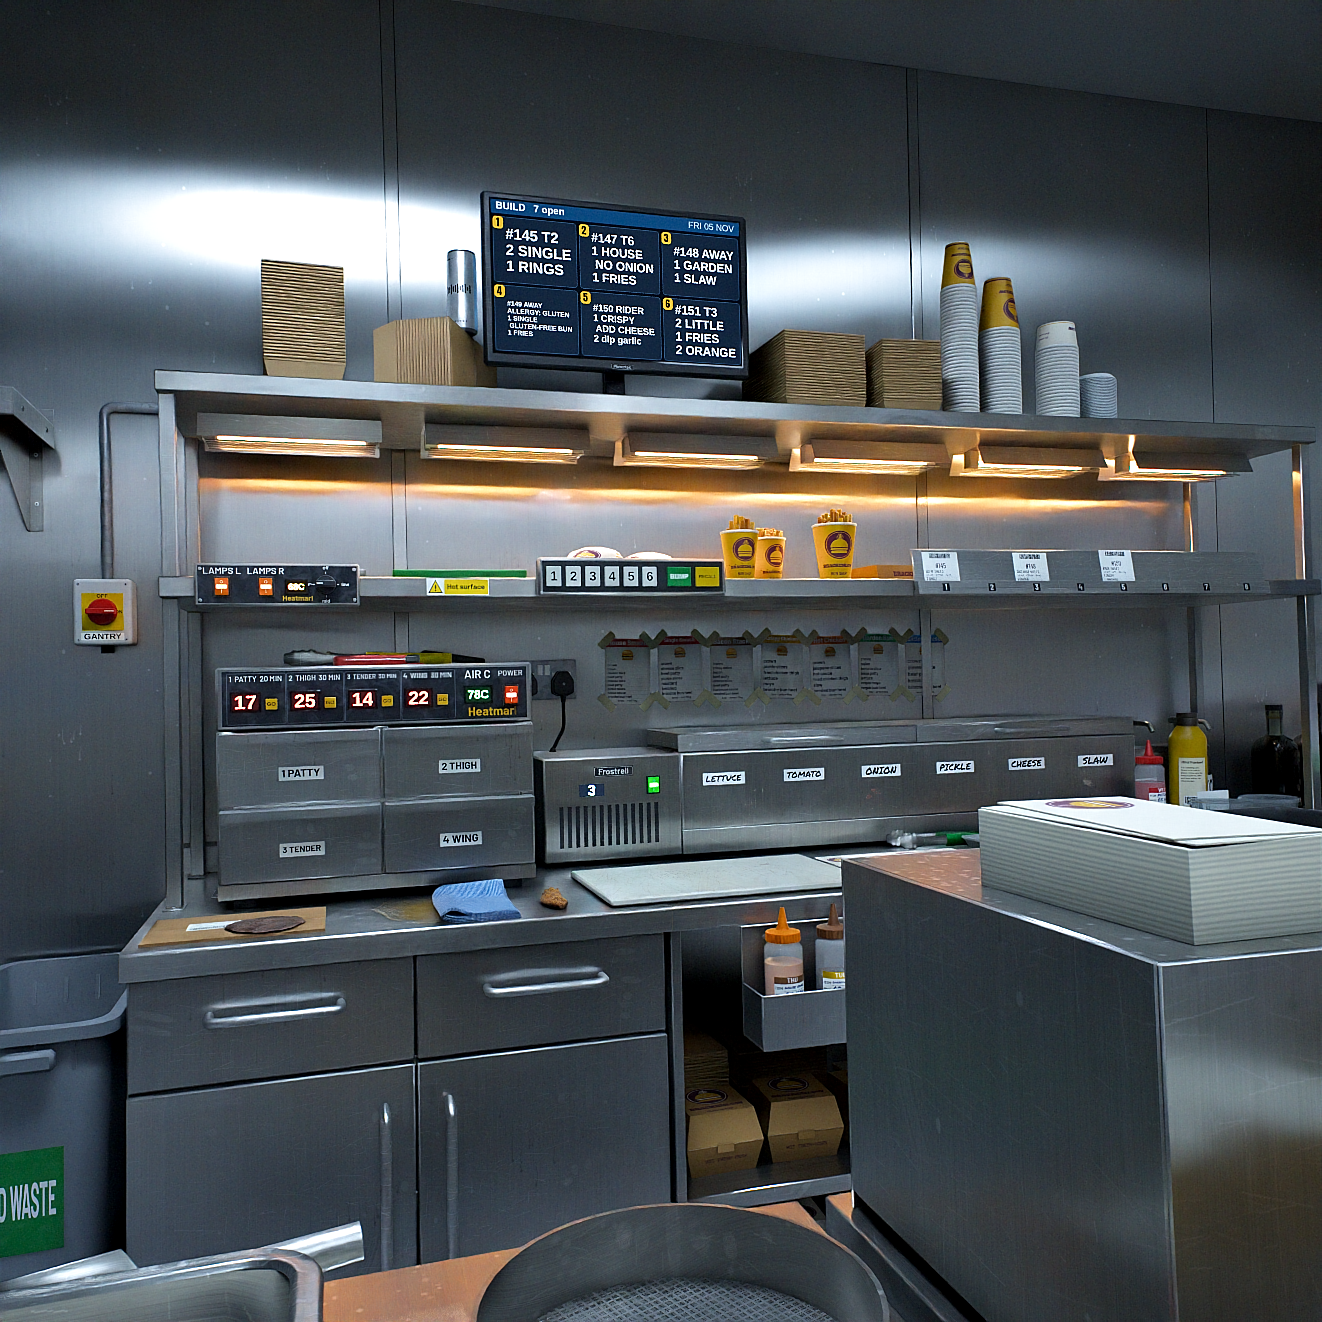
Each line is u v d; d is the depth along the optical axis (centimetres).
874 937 72.8
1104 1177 51.5
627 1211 66.4
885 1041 71.6
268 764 185.0
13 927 218.3
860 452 240.1
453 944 170.0
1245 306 305.4
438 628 242.4
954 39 267.2
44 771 220.4
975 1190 61.9
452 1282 68.6
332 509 236.9
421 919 174.6
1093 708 288.6
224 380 191.5
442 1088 171.5
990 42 269.0
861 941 74.6
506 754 196.0
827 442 239.0
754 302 265.3
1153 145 298.3
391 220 241.8
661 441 227.9
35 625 220.7
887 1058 71.4
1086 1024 52.4
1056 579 236.3
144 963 158.0
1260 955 49.2
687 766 226.5
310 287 202.6
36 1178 172.6
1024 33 265.8
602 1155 178.2
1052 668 285.5
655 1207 66.8
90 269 225.3
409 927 169.3
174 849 188.9
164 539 189.8
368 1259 167.9
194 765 221.6
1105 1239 51.6
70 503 223.0
